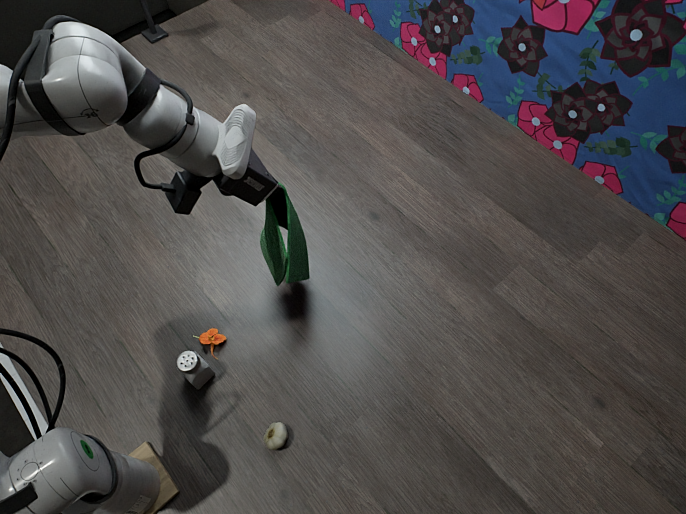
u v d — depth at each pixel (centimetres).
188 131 53.9
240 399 93.2
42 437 58.9
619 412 92.1
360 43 146.9
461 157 124.1
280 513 83.5
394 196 117.8
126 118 50.8
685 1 84.3
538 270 107.5
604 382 95.0
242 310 102.5
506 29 114.1
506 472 86.8
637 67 96.8
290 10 155.0
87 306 103.0
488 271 107.4
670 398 93.5
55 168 122.0
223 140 57.0
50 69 43.0
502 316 102.0
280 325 100.8
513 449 88.8
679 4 85.2
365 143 126.5
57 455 56.5
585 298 104.1
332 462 87.6
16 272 107.1
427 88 137.0
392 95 135.5
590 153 116.8
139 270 107.4
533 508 84.0
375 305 103.2
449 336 99.7
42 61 42.5
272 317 101.8
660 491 85.4
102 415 91.7
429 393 93.8
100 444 68.5
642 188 111.9
